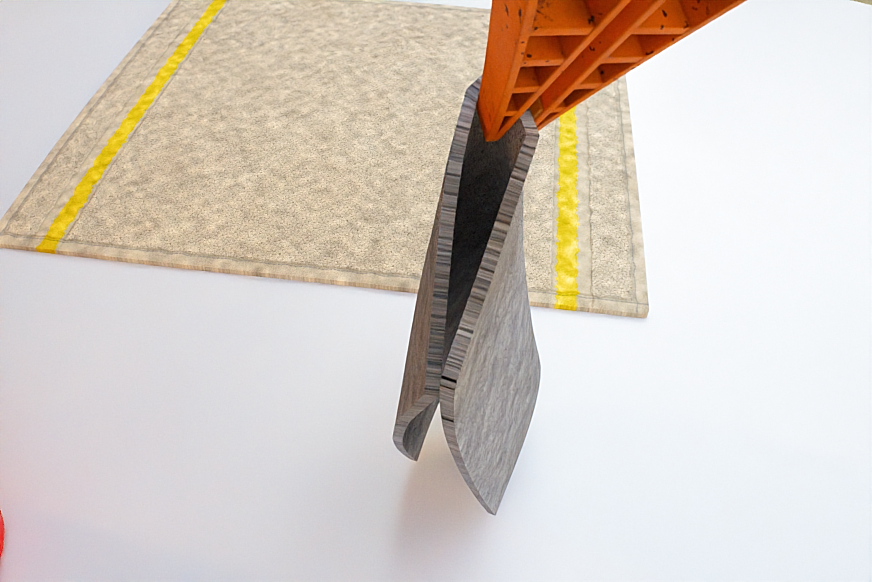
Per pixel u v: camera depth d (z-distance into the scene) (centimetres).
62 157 55.6
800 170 58.4
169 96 61.3
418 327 23.3
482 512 37.8
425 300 22.4
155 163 55.2
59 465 38.3
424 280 23.5
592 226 52.0
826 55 72.4
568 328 46.3
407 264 48.8
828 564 35.9
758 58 70.6
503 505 38.1
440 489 38.6
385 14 71.7
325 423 41.1
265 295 47.2
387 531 36.9
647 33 17.2
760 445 40.9
